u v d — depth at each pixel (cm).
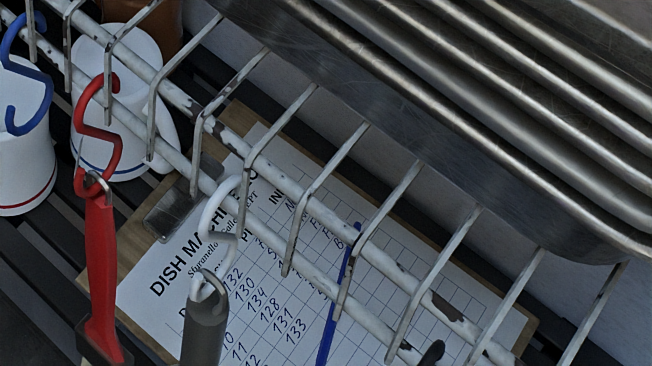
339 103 88.7
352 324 79.3
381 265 35.3
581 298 79.6
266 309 80.0
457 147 33.6
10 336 190.5
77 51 83.3
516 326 79.3
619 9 25.8
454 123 30.2
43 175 84.5
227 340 78.4
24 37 46.5
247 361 77.4
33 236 166.2
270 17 37.4
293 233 37.7
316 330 79.0
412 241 83.8
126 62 40.8
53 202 151.5
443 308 34.2
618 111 25.9
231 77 94.7
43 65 95.3
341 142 91.5
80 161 87.7
